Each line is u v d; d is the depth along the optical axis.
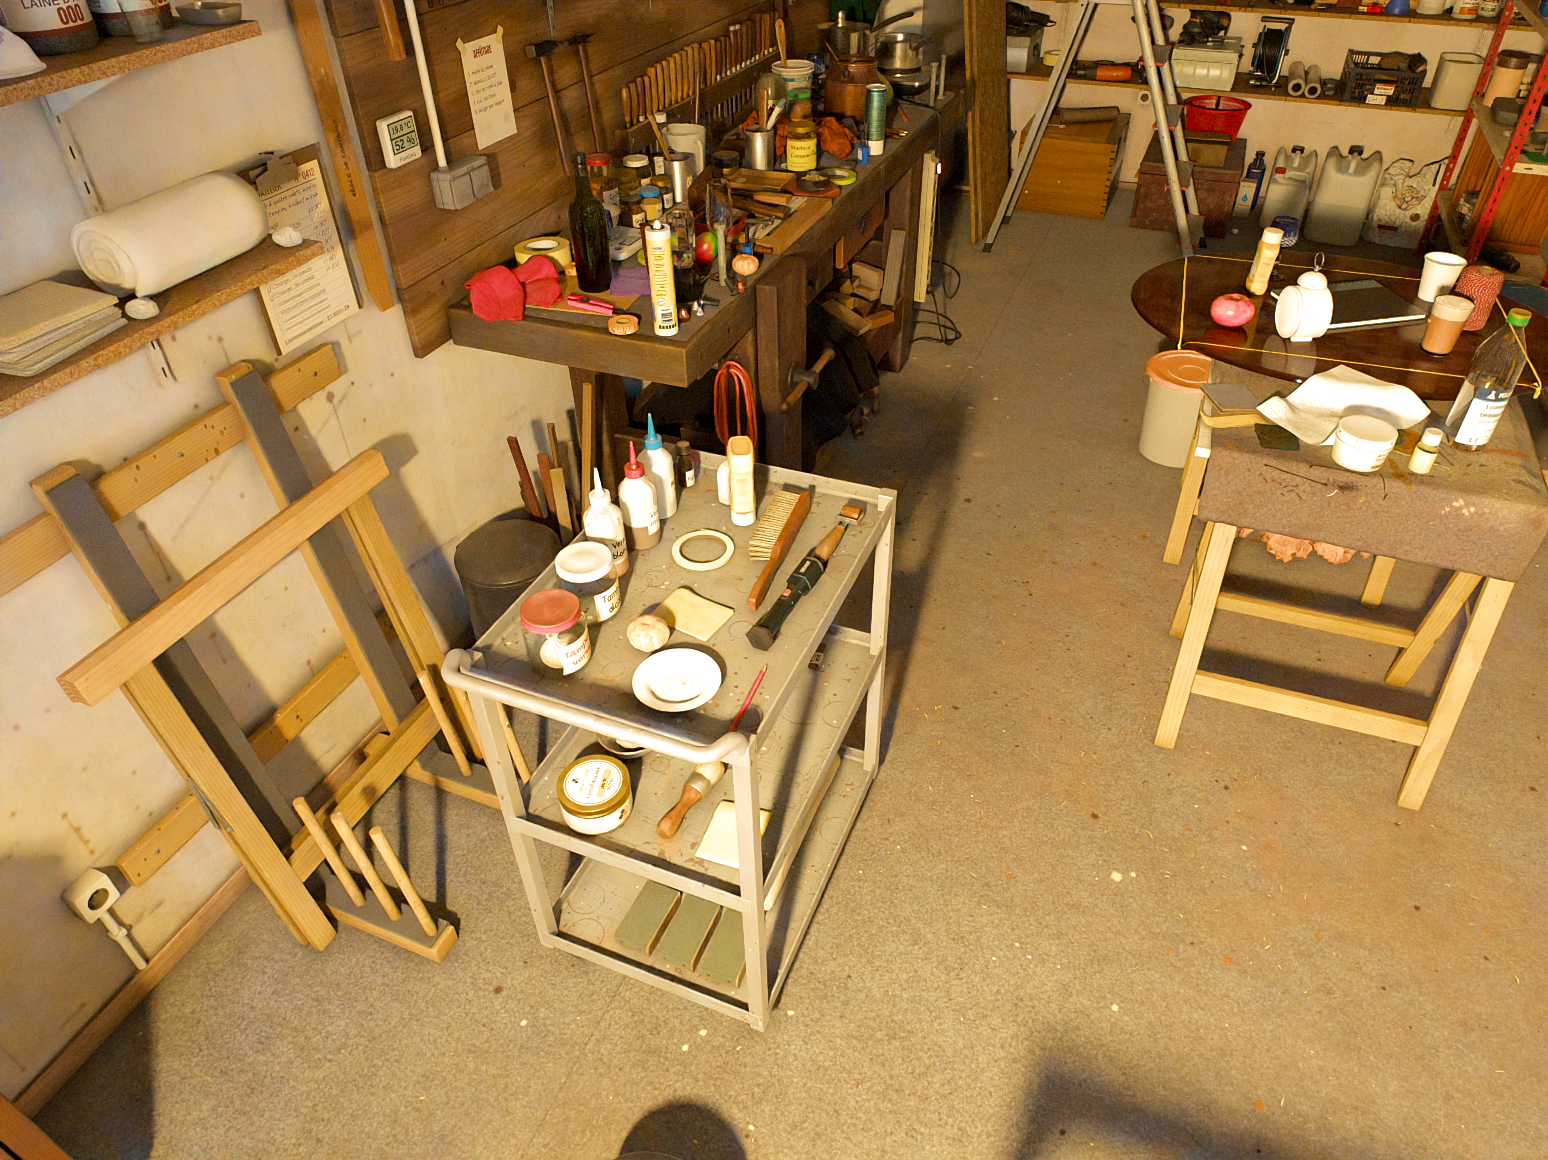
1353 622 2.396
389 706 2.177
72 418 1.544
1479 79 4.199
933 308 4.285
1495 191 3.620
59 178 1.443
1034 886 2.076
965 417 3.567
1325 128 4.937
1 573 1.459
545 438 2.785
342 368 2.038
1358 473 1.873
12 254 1.408
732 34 3.129
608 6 2.554
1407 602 2.747
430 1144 1.701
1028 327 4.126
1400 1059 1.778
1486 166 4.193
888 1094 1.754
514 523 2.455
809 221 2.565
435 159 2.114
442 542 2.469
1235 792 2.253
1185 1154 1.665
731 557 1.656
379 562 2.028
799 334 2.498
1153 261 4.652
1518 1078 1.745
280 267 1.560
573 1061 1.809
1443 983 1.888
